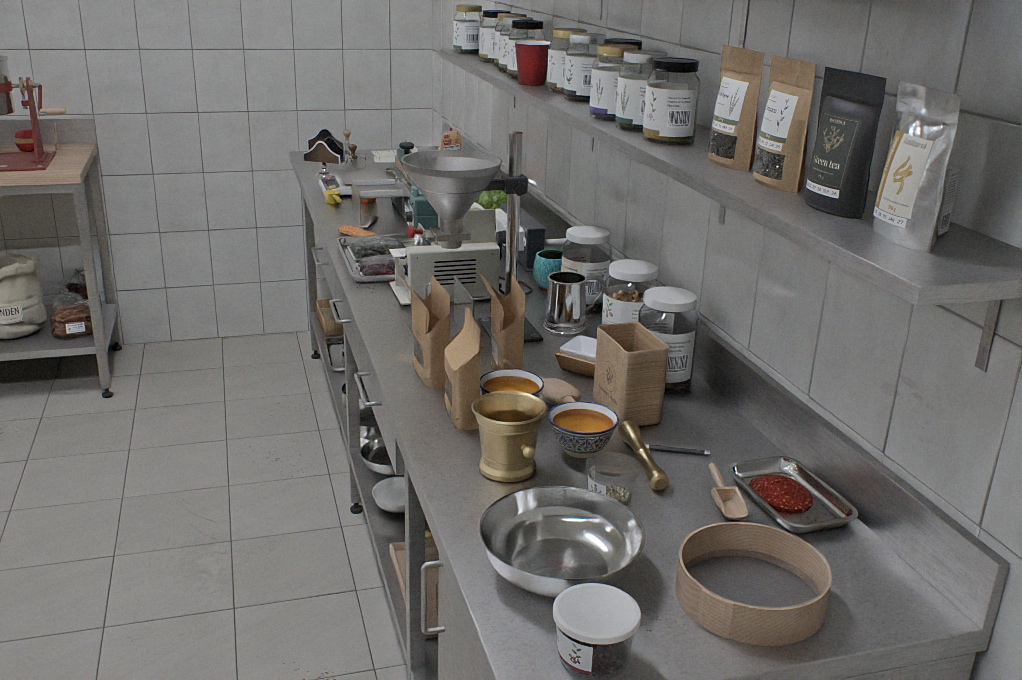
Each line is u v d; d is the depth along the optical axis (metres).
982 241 1.188
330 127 4.231
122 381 3.986
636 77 1.873
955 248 1.157
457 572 1.338
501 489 1.544
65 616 2.612
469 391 1.701
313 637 2.561
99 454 3.424
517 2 2.999
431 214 2.805
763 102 1.693
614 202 2.378
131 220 4.149
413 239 2.794
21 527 2.994
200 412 3.746
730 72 1.542
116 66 3.912
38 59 3.826
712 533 1.368
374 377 1.975
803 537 1.441
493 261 2.314
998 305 1.204
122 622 2.595
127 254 4.197
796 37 1.581
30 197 4.006
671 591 1.311
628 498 1.509
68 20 3.805
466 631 1.414
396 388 1.881
